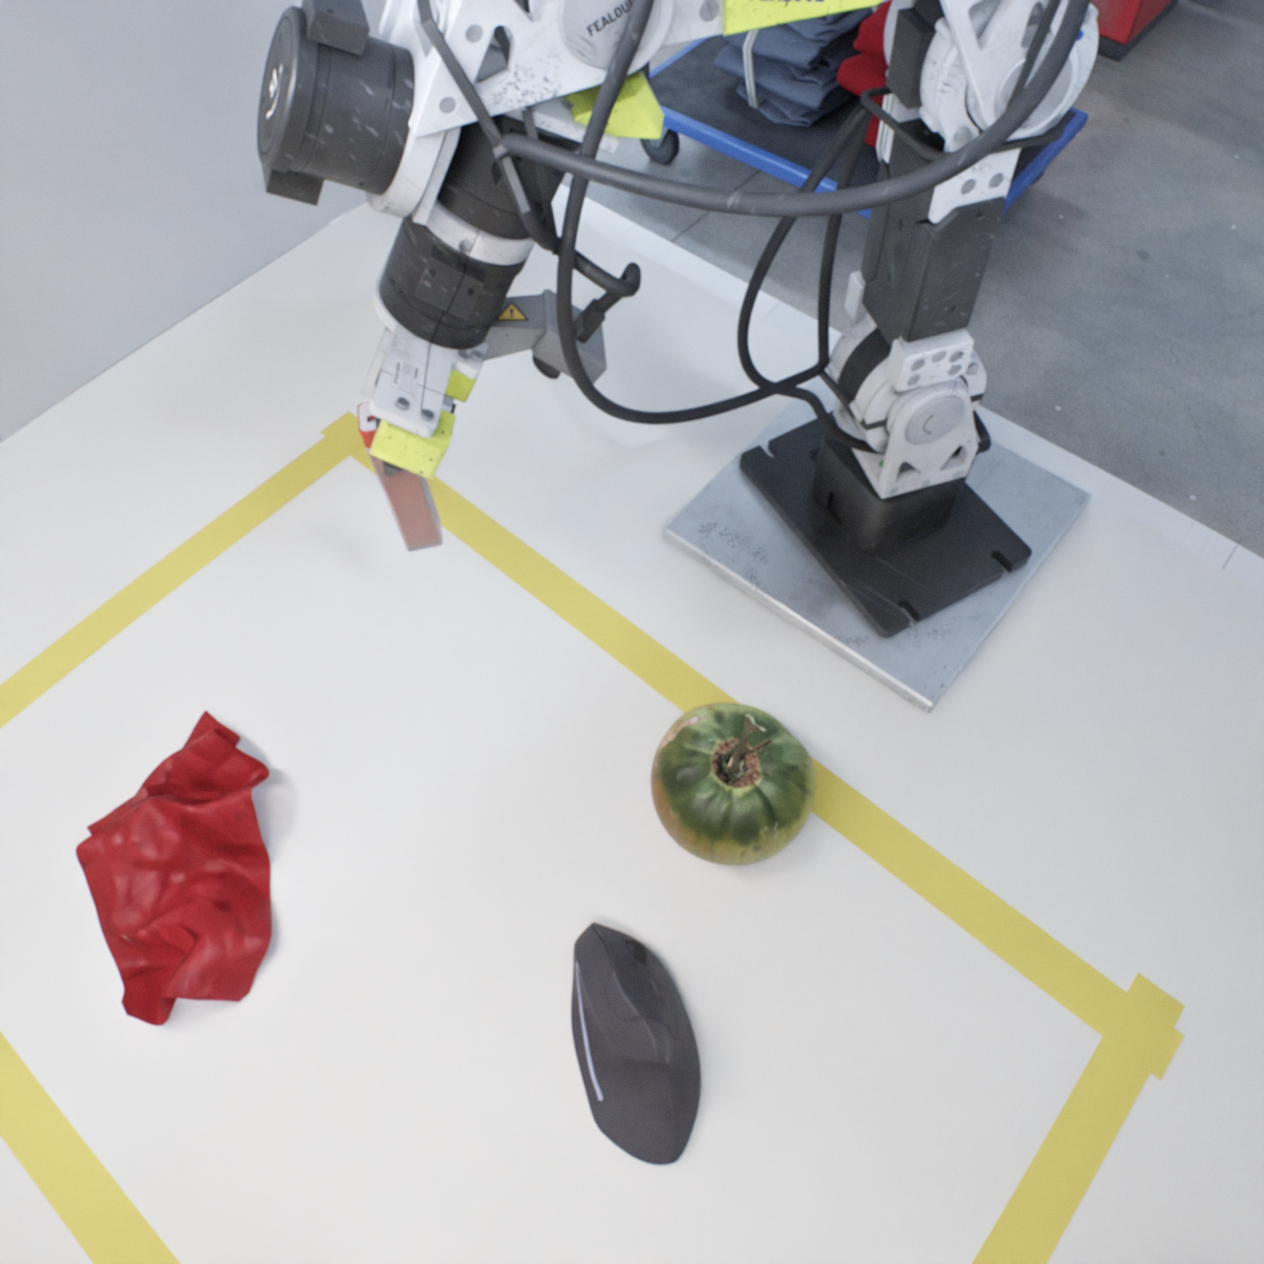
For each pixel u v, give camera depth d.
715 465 0.761
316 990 0.554
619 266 0.889
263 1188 0.500
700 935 0.567
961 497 0.711
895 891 0.580
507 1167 0.506
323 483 0.755
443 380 0.441
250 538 0.727
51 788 0.622
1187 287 1.941
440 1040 0.539
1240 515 1.631
